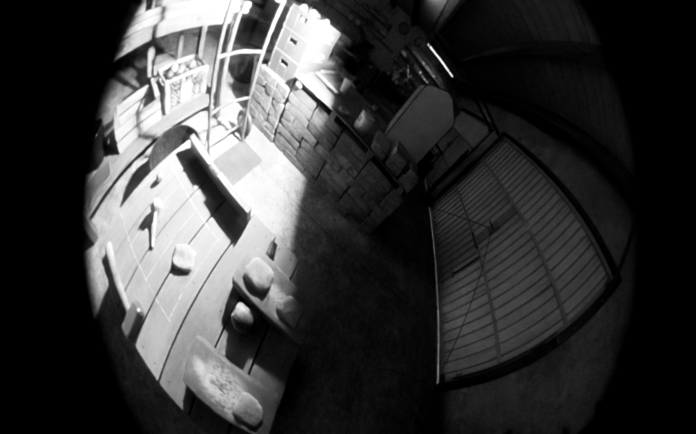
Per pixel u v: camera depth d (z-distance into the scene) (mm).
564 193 791
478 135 2928
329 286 1075
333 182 1300
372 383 919
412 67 4370
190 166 342
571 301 466
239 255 403
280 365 351
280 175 1173
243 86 1223
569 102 477
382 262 1554
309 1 3519
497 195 1847
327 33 856
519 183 1528
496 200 1854
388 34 3984
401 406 940
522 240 1248
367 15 3715
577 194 595
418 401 1049
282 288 407
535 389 432
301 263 548
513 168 1714
